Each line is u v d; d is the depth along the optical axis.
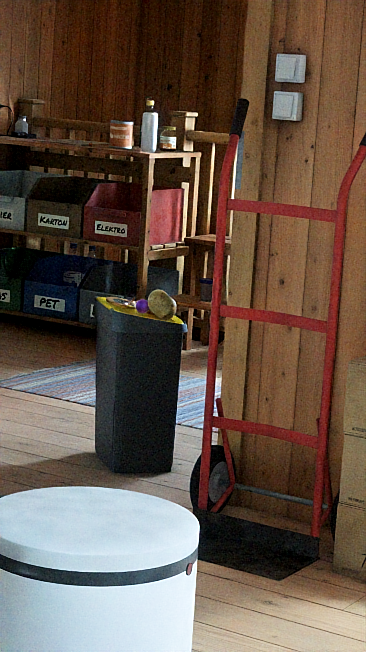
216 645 3.154
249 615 3.340
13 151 7.039
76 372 5.820
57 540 1.908
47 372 5.786
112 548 1.898
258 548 3.801
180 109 7.715
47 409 5.198
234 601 3.422
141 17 7.778
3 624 1.939
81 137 7.489
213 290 3.829
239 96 7.518
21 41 6.971
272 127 3.989
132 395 4.391
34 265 6.672
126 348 4.354
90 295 6.414
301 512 4.076
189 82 7.667
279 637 3.221
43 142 6.499
